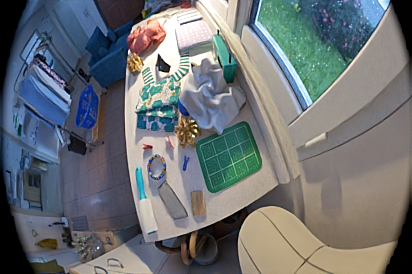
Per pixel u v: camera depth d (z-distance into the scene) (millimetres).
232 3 343
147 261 414
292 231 186
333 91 139
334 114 148
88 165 1251
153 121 478
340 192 150
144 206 346
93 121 1256
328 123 168
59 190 1019
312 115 211
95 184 1178
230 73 482
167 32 679
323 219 202
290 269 114
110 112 1506
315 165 238
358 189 96
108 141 1371
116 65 1328
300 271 95
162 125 479
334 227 154
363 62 57
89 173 1216
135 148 458
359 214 80
